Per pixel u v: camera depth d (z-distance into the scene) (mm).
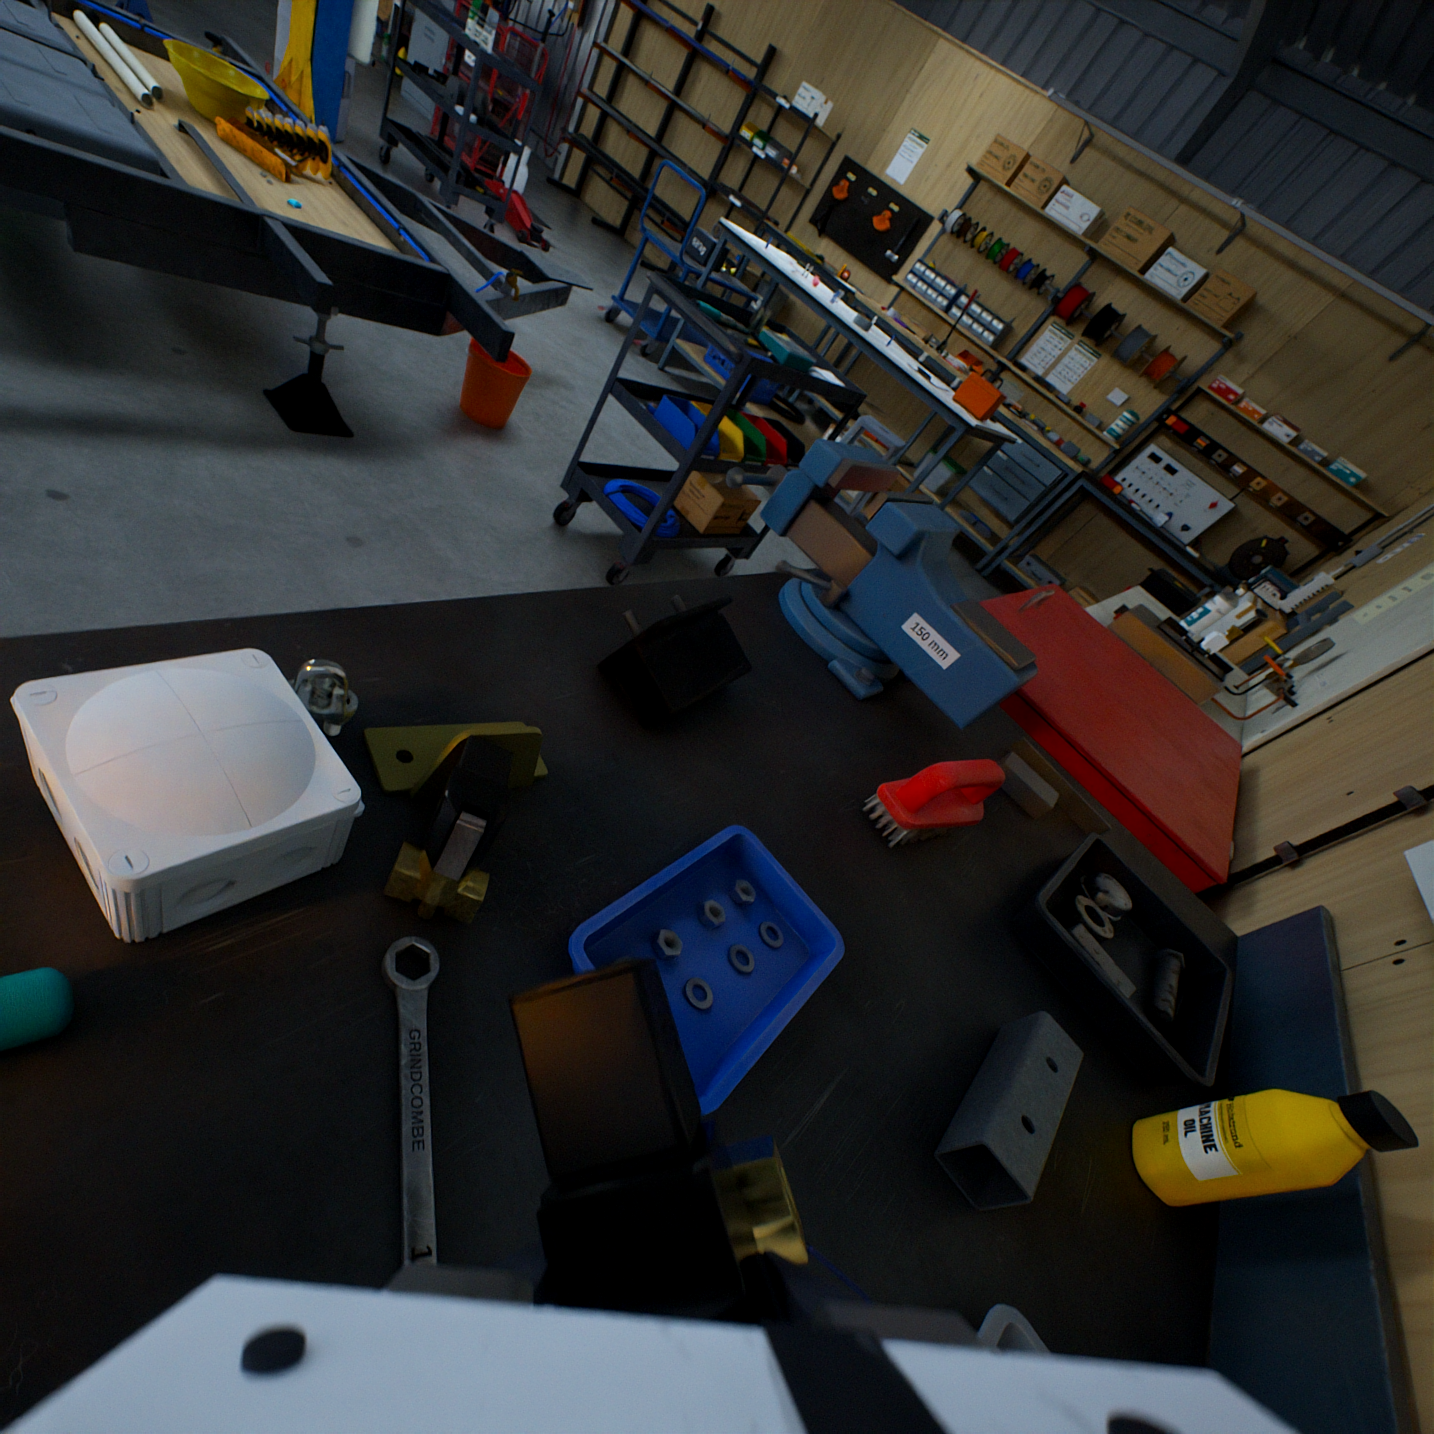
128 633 385
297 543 1906
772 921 477
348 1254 260
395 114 6002
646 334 5254
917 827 595
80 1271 225
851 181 5813
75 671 356
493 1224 288
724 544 2770
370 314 2176
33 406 1763
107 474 1735
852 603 795
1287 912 861
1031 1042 467
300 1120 279
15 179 1499
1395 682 1381
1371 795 997
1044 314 5133
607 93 7083
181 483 1840
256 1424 57
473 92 4042
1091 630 1531
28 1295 217
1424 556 2384
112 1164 245
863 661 797
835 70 5691
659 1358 69
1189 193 4498
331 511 2067
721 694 641
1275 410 4495
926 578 733
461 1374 65
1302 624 2449
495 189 5304
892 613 766
